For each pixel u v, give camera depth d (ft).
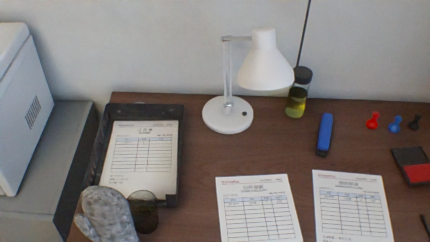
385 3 3.665
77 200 4.252
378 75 4.290
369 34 3.923
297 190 3.640
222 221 3.400
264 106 4.440
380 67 4.211
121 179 3.676
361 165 3.850
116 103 4.144
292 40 4.024
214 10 3.816
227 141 4.064
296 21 3.863
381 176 3.752
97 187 2.580
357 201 3.546
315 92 4.507
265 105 4.451
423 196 3.581
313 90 4.487
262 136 4.117
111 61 4.301
